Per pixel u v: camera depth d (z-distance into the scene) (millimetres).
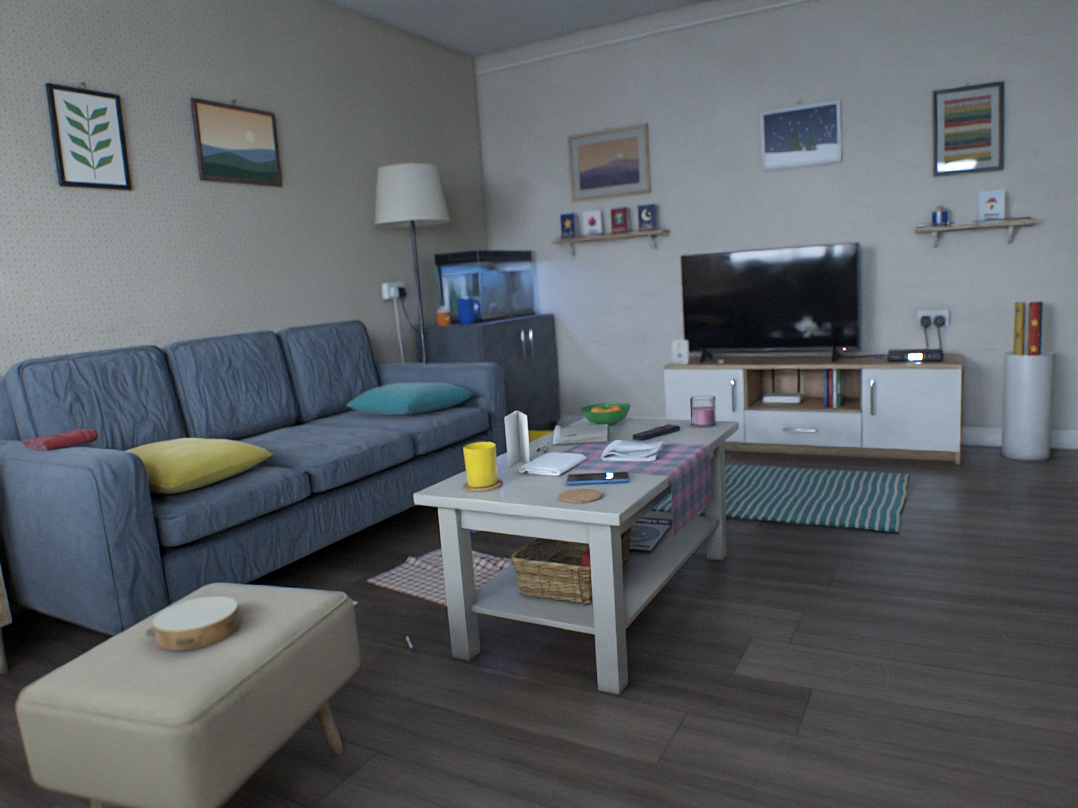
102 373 2343
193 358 2636
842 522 2664
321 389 3125
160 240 2795
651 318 4344
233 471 2160
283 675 1278
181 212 2870
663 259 4247
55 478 1798
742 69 3855
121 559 1784
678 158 4102
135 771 1101
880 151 3612
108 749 1110
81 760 1134
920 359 3405
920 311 3622
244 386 2797
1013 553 2295
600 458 2044
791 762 1405
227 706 1144
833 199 3756
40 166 2401
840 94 3652
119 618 1793
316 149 3479
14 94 2320
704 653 1843
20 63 2331
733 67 3875
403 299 4061
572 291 4560
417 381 3393
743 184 3959
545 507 1646
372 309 3845
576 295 4551
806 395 3969
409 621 2139
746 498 3042
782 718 1548
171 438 2518
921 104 3489
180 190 2863
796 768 1386
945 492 2945
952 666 1688
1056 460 3265
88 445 2263
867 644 1821
